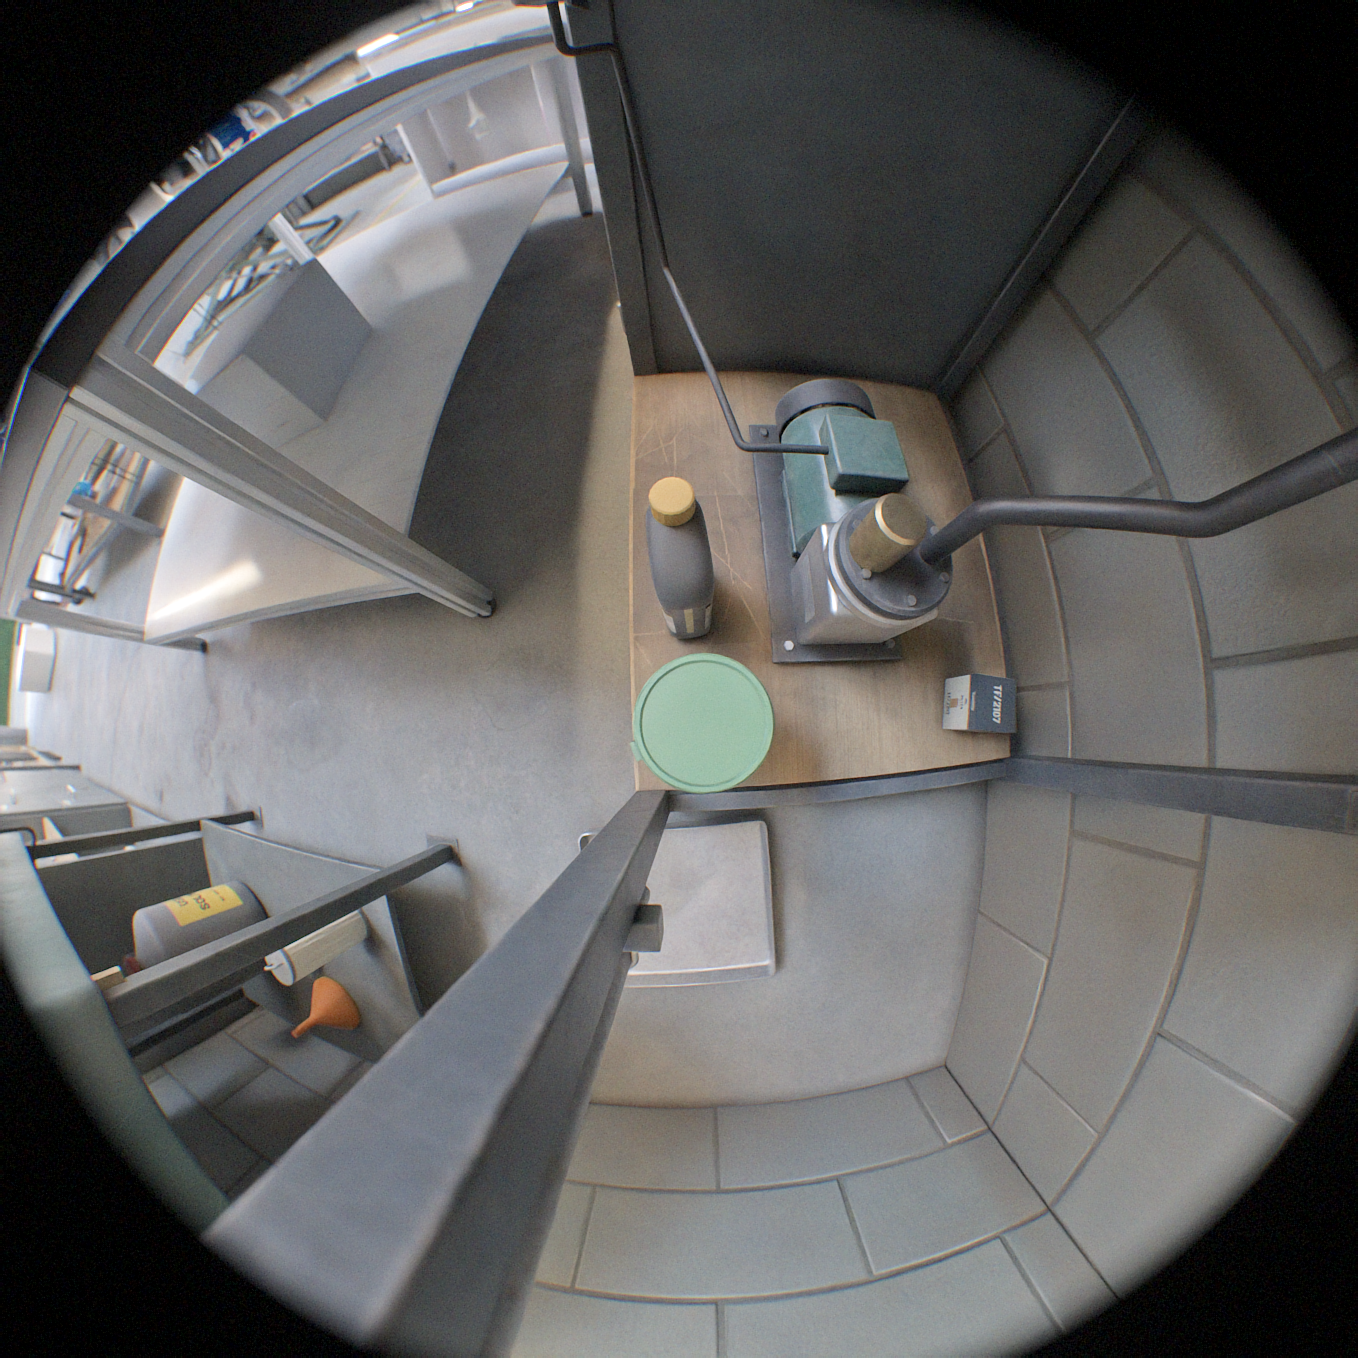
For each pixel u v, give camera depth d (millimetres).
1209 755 214
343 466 471
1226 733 192
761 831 647
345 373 484
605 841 284
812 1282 165
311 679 679
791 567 511
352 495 465
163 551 477
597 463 708
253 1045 400
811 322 459
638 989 629
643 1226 291
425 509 706
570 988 109
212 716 675
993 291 320
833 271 357
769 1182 383
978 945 602
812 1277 174
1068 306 257
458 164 657
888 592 316
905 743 514
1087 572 387
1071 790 377
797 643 503
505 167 634
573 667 676
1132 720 329
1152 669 296
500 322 755
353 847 650
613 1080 607
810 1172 393
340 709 673
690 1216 315
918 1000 618
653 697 349
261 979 446
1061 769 398
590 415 718
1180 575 241
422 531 702
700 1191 373
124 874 281
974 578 532
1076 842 409
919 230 260
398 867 495
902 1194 296
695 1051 615
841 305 417
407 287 518
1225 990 119
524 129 586
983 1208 208
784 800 520
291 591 454
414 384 482
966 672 521
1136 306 163
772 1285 170
